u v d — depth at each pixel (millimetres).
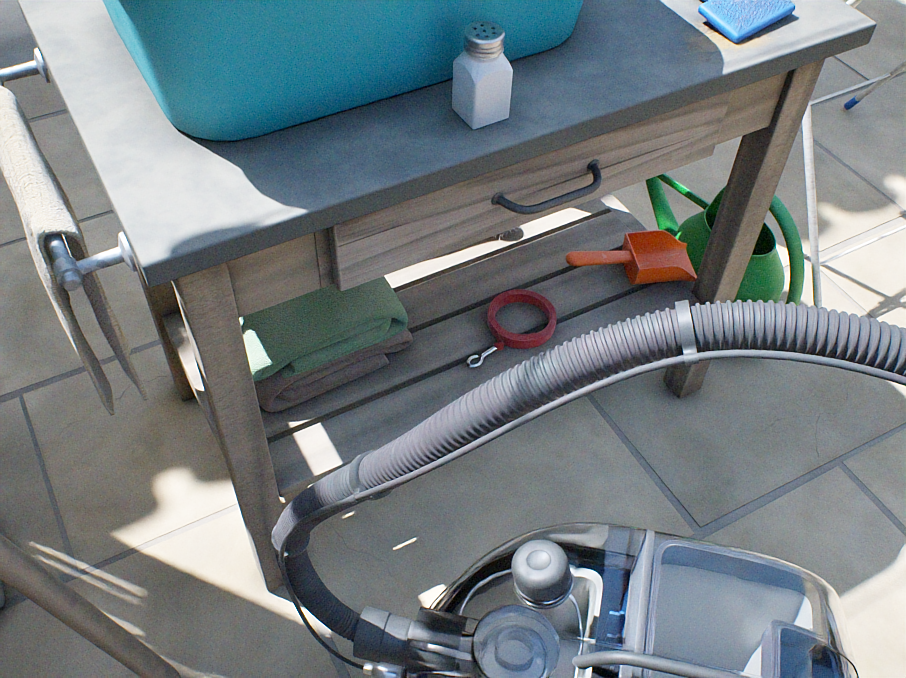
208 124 900
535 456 1571
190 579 1413
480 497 1516
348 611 1024
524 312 1461
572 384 563
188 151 915
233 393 1036
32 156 964
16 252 1867
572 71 1021
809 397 1666
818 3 1128
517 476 1544
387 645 1008
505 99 939
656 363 542
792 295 1560
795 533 1484
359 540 1461
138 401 1630
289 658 1335
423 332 1429
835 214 1993
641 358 551
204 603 1388
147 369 1678
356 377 1362
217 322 946
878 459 1582
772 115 1198
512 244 1566
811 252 1667
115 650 1124
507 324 1444
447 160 914
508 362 1393
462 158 917
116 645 1120
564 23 1023
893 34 2475
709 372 1700
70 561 1430
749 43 1064
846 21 1101
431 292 1485
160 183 883
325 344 1296
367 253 973
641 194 2024
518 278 1510
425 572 1427
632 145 1068
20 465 1539
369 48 909
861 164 2109
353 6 860
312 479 1259
